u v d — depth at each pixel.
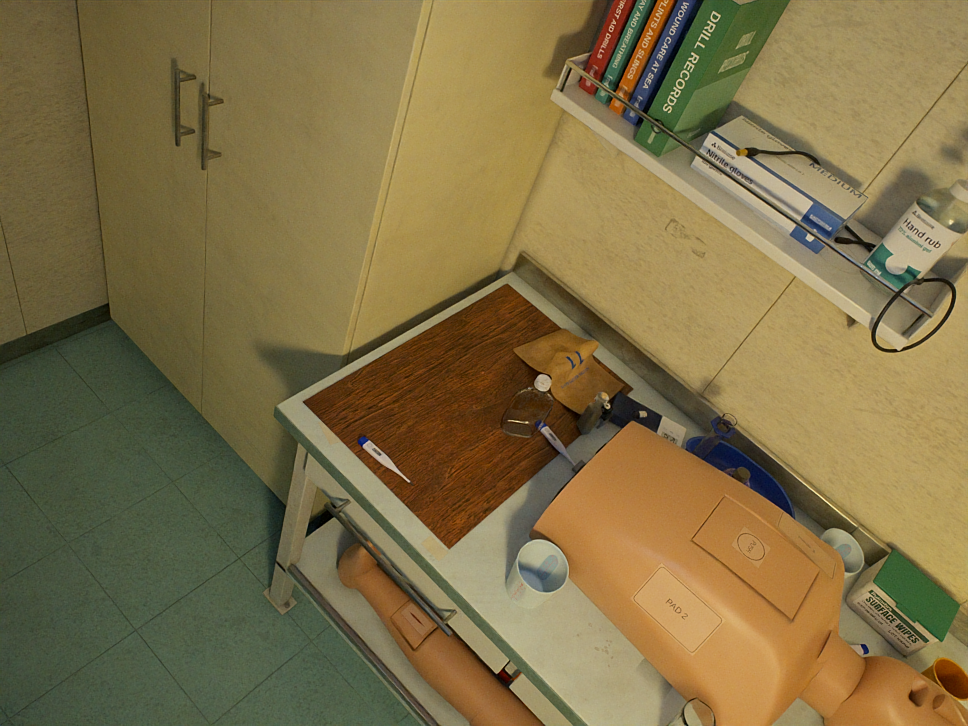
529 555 1.223
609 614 1.188
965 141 1.085
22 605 1.769
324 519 2.091
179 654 1.796
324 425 1.334
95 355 2.265
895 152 1.152
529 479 1.382
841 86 1.158
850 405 1.378
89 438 2.087
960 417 1.260
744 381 1.502
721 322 1.477
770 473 1.537
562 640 1.198
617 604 1.159
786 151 1.157
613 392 1.576
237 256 1.595
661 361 1.614
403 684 1.682
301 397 1.359
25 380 2.146
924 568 1.425
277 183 1.380
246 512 2.077
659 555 1.128
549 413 1.501
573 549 1.186
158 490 2.047
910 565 1.388
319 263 1.406
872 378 1.329
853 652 1.154
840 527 1.485
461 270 1.644
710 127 1.272
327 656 1.890
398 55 1.052
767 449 1.527
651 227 1.485
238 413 1.951
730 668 1.083
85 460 2.043
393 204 1.255
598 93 1.237
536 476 1.394
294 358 1.629
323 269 1.406
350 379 1.414
